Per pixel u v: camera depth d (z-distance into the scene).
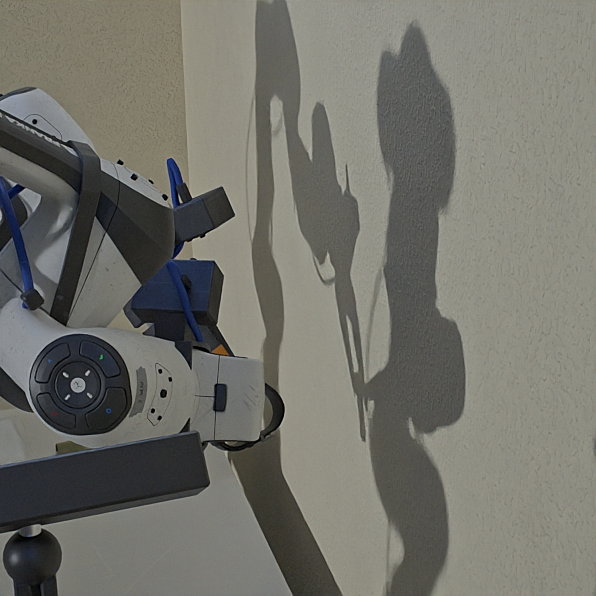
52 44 2.527
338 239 1.455
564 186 0.846
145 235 0.998
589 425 0.839
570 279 0.849
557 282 0.870
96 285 1.001
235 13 1.968
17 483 0.645
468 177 1.023
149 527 1.743
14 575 0.657
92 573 1.633
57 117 1.324
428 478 1.197
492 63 0.952
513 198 0.934
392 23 1.186
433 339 1.146
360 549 1.478
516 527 0.985
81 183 0.980
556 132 0.851
